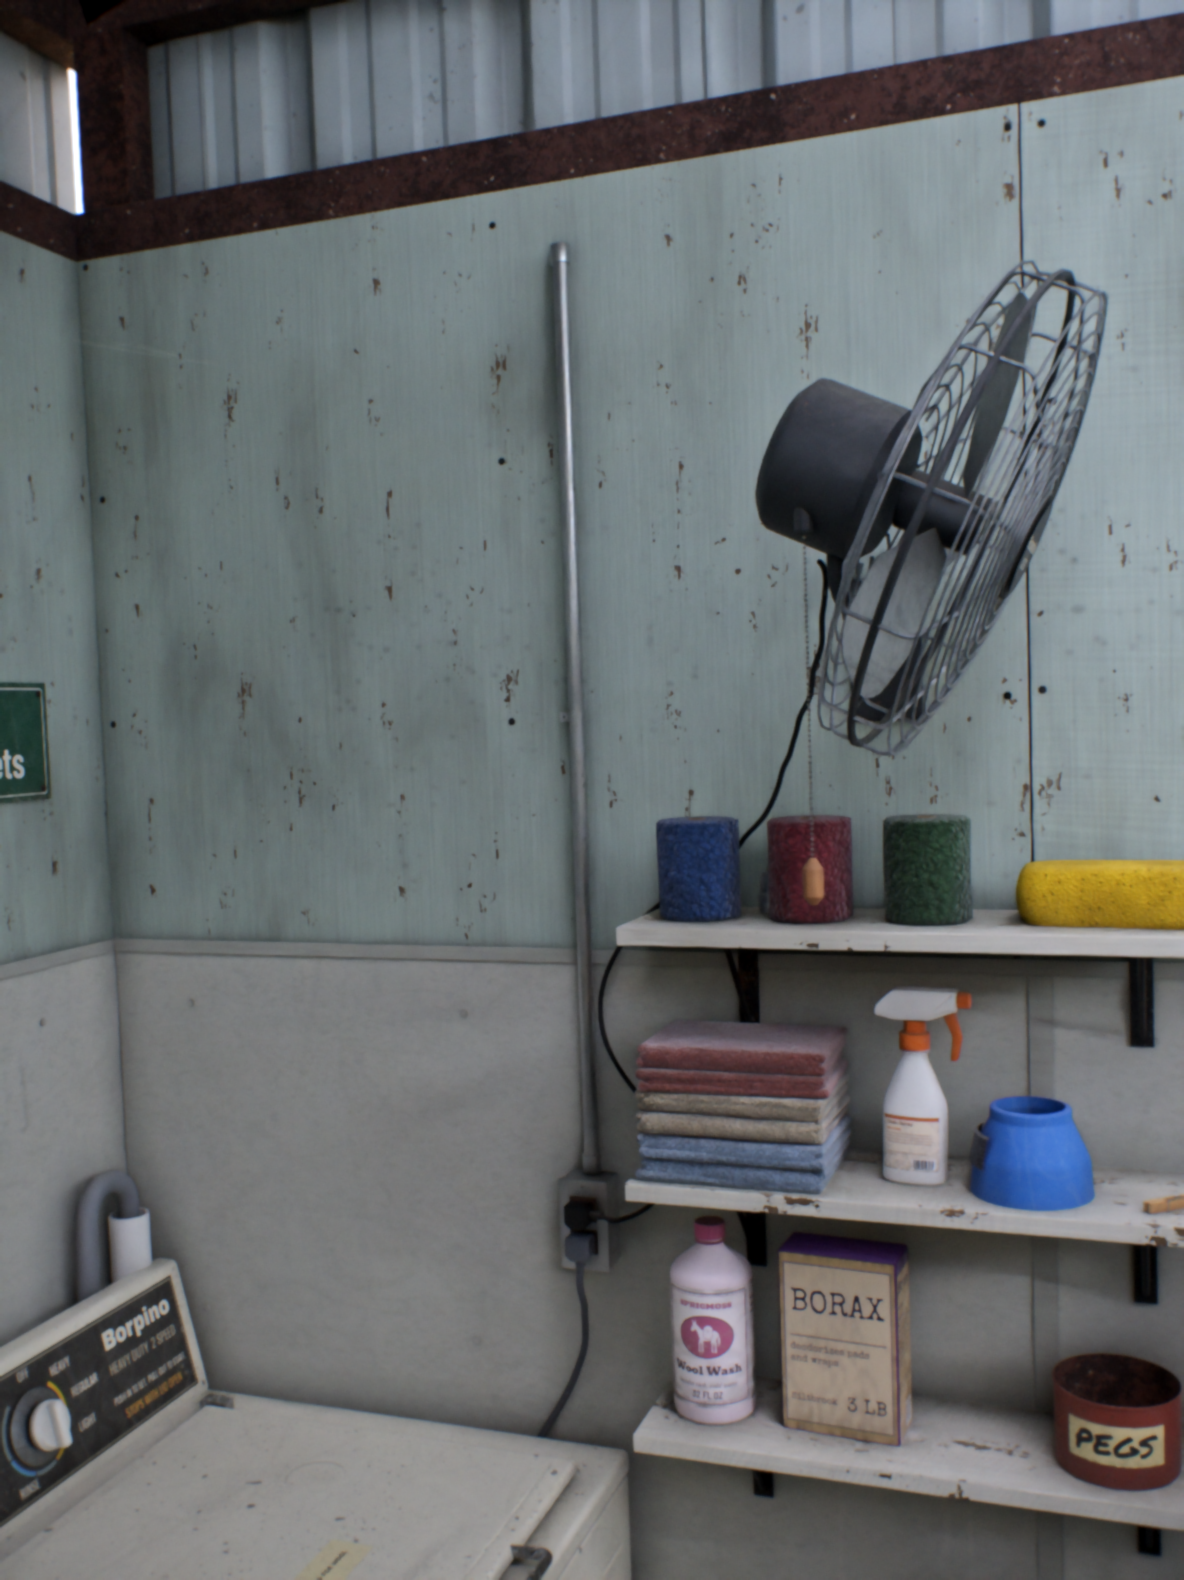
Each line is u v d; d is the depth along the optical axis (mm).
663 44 1772
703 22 1753
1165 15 1526
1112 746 1590
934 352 1626
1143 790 1582
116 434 1996
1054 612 1601
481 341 1807
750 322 1693
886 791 1675
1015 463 1605
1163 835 1578
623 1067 1799
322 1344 1972
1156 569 1563
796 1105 1554
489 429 1811
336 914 1929
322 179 1866
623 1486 1797
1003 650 1622
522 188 1776
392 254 1840
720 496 1718
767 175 1675
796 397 1364
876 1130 1698
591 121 1741
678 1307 1655
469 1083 1872
